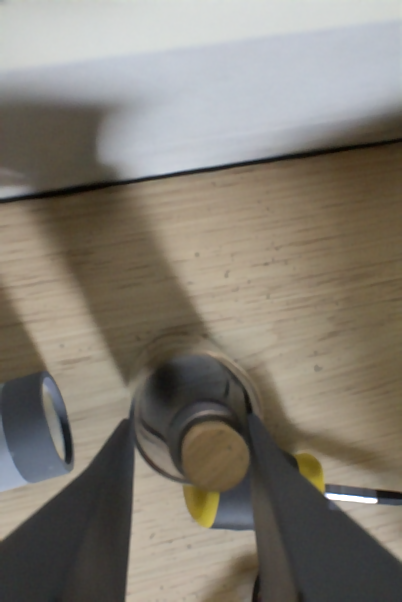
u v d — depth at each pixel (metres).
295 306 0.236
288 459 0.216
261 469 0.131
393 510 0.247
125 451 0.148
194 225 0.229
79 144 0.154
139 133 0.153
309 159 0.233
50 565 0.102
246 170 0.230
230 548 0.239
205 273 0.230
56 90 0.107
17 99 0.109
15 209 0.220
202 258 0.230
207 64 0.107
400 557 0.248
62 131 0.138
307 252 0.235
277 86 0.130
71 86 0.107
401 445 0.245
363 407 0.242
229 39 0.087
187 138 0.170
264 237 0.232
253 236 0.232
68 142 0.150
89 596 0.112
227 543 0.239
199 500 0.204
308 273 0.236
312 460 0.222
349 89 0.145
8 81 0.099
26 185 0.203
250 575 0.241
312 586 0.094
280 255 0.234
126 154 0.178
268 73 0.119
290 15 0.082
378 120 0.194
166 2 0.071
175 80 0.114
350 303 0.238
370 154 0.236
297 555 0.101
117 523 0.137
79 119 0.130
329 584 0.094
